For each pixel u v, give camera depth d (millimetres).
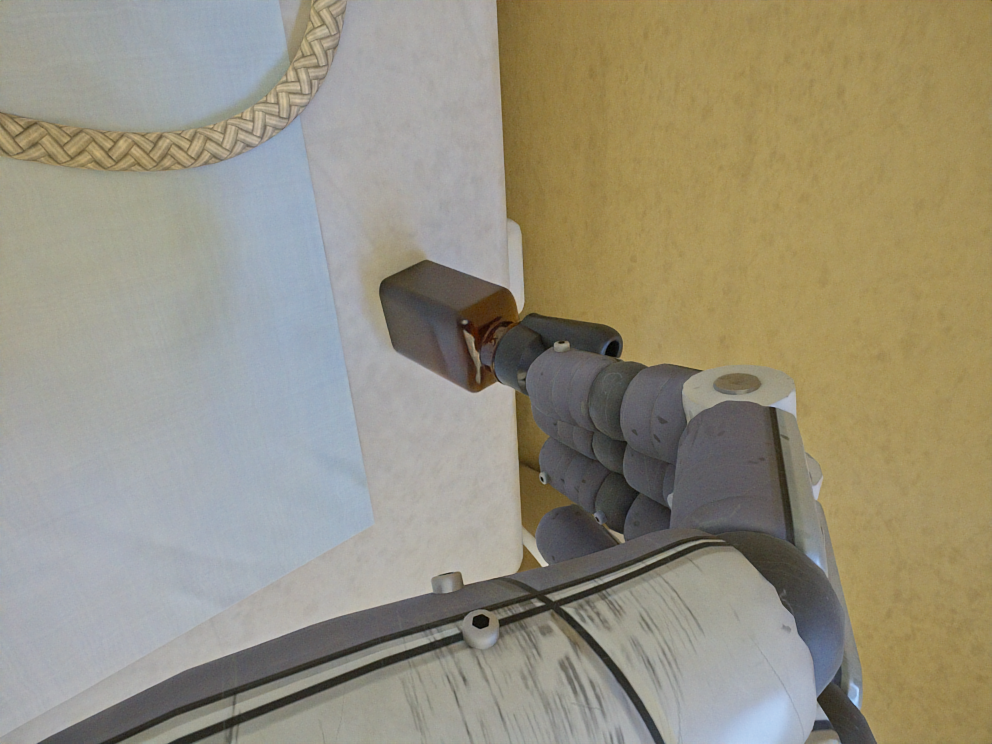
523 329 208
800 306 310
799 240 299
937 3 233
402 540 296
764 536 60
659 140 334
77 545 202
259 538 244
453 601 52
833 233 287
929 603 315
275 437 235
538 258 432
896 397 291
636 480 115
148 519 214
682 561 54
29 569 196
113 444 199
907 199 261
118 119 173
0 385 175
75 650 213
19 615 198
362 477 267
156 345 198
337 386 245
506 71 394
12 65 156
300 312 225
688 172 328
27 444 184
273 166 203
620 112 345
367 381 254
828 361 309
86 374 188
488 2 236
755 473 68
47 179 167
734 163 309
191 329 203
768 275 316
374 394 259
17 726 209
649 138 338
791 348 321
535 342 203
